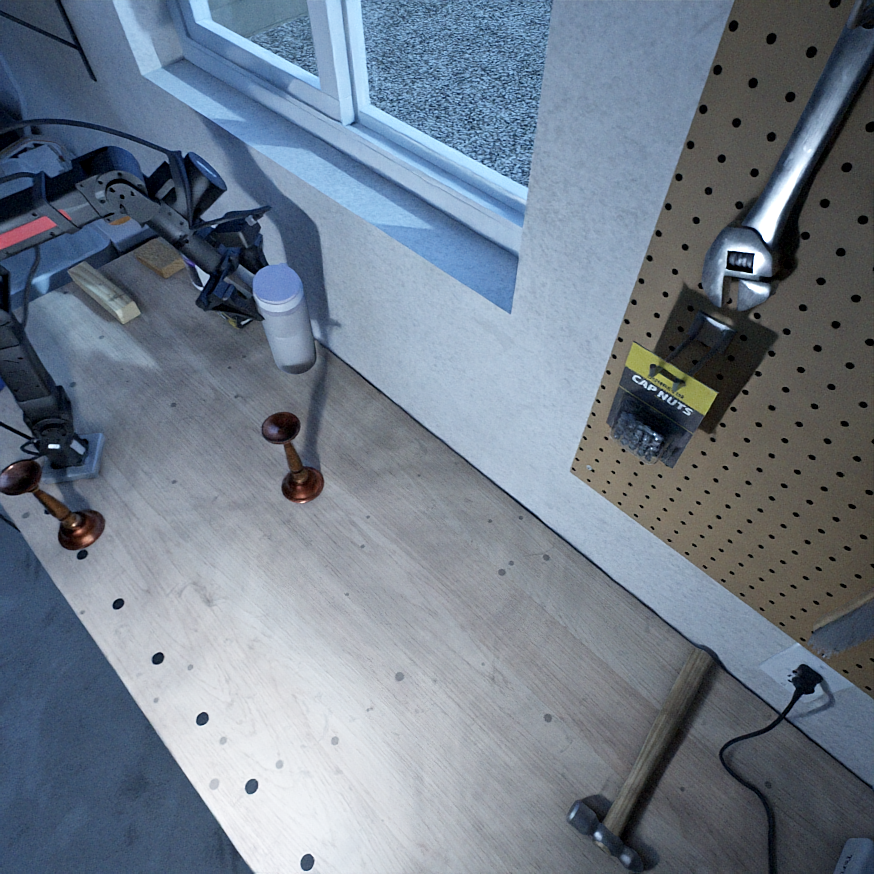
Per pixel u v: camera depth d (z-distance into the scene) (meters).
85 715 1.665
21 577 1.893
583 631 0.914
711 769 0.809
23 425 1.130
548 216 0.599
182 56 1.121
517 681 0.873
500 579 0.961
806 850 0.758
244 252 0.901
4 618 1.819
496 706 0.853
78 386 1.185
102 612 0.927
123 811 1.537
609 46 0.453
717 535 0.676
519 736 0.831
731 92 0.390
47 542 0.994
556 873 0.744
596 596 0.946
